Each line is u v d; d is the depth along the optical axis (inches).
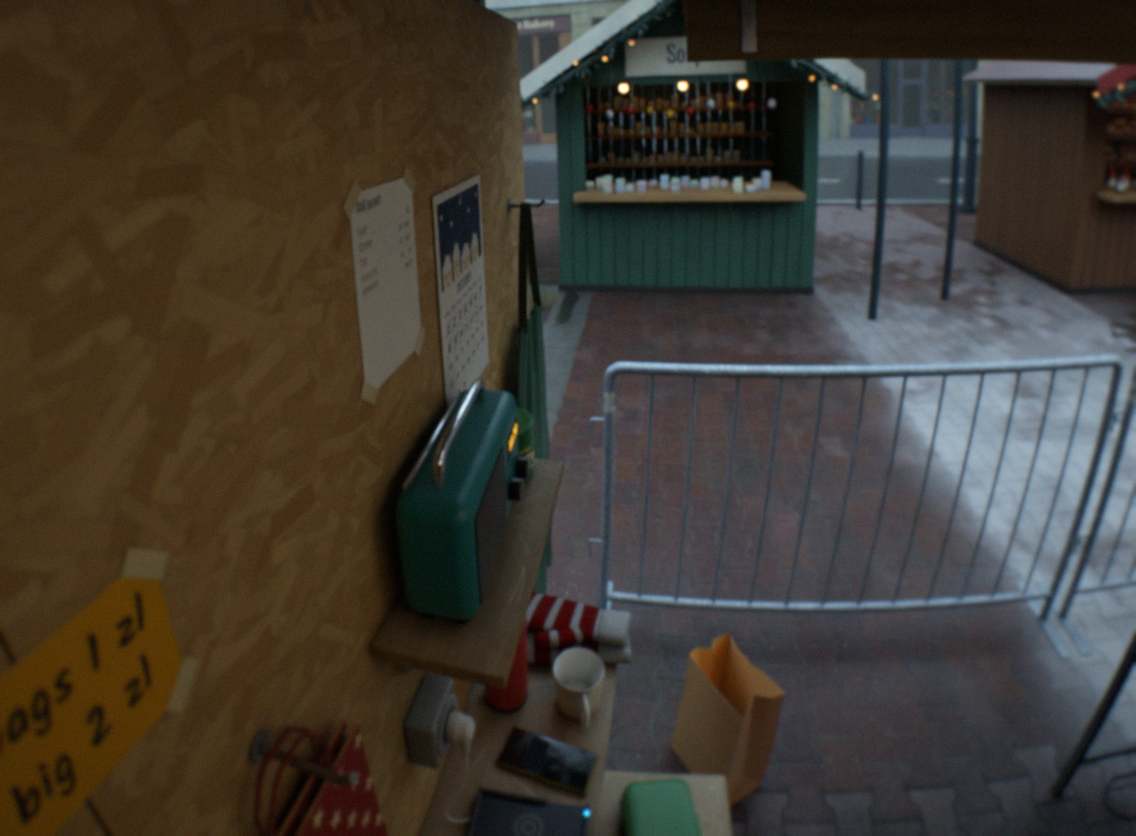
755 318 195.63
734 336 182.84
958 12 37.54
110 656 9.54
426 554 20.97
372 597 21.44
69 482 9.37
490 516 23.17
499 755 28.88
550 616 37.94
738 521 99.62
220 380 13.95
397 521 21.25
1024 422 108.59
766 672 67.21
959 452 105.01
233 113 14.65
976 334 157.51
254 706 13.80
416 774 24.64
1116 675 34.31
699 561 91.23
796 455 116.68
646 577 89.38
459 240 32.48
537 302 47.89
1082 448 93.44
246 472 14.69
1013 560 73.02
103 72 10.56
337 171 19.96
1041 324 154.76
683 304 215.73
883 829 41.98
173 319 12.47
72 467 9.48
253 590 14.47
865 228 302.26
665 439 130.24
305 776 15.64
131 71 11.28
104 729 8.96
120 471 10.62
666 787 33.27
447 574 20.89
